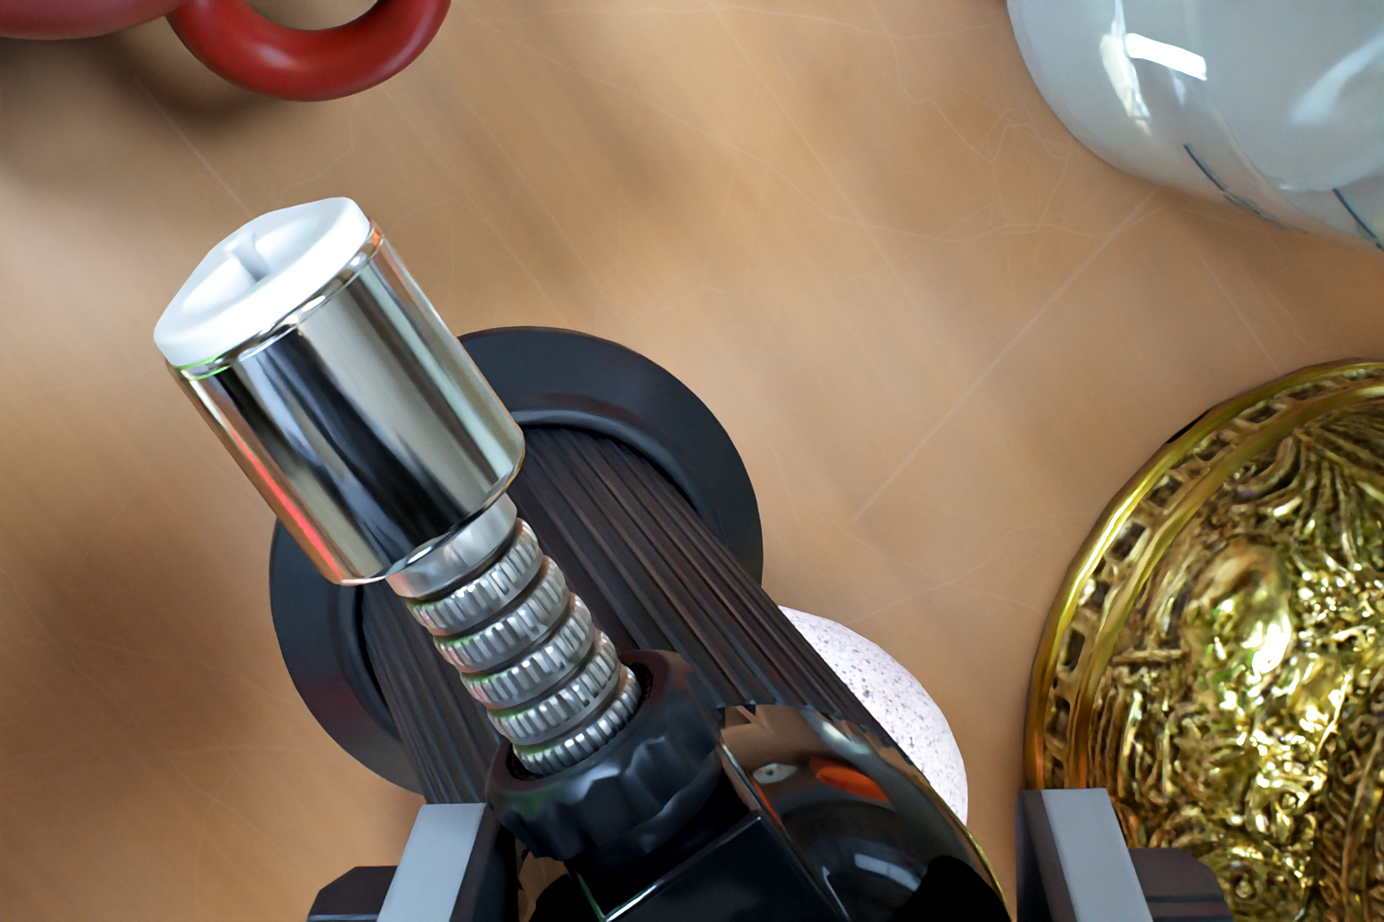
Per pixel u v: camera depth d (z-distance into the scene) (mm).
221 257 198
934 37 449
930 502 470
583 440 309
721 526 319
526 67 425
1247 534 455
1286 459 460
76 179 403
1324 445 460
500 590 196
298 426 186
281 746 437
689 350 446
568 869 208
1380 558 445
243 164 412
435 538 190
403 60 374
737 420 453
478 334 316
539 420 310
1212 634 450
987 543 476
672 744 199
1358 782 432
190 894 437
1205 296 481
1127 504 479
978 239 461
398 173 421
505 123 426
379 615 298
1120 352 477
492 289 431
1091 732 467
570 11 425
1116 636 467
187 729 430
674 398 321
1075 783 473
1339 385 481
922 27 448
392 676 287
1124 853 199
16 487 411
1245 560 451
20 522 412
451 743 255
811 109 444
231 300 185
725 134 440
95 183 405
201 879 437
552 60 426
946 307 462
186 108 407
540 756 201
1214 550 457
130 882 433
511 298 433
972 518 474
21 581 415
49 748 422
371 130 418
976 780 487
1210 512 463
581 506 282
